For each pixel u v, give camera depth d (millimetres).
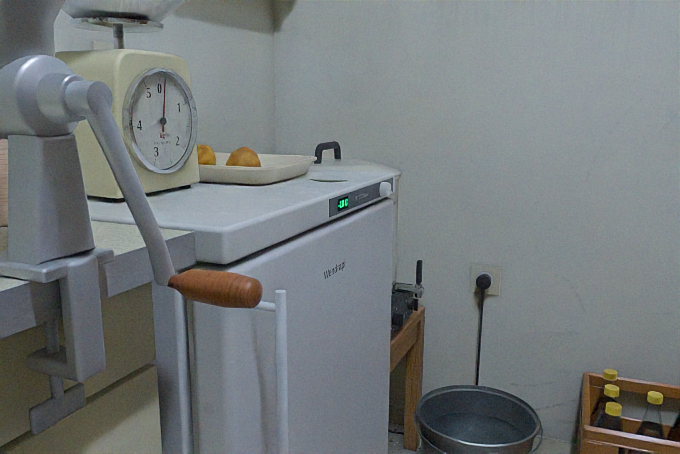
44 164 424
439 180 1687
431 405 1534
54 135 432
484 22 1561
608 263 1549
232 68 1627
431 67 1638
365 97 1730
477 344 1733
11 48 413
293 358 775
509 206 1623
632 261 1525
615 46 1451
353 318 961
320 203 809
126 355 594
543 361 1664
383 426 1159
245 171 907
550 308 1630
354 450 1020
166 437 695
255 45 1721
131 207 438
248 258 669
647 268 1514
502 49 1555
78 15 758
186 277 451
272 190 871
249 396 681
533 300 1644
